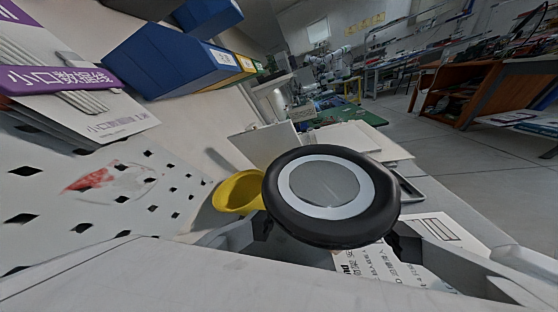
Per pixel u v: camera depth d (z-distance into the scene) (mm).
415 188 247
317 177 72
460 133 1243
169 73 182
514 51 843
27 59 96
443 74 1334
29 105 97
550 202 666
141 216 163
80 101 115
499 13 2710
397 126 1678
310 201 61
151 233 167
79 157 134
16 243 98
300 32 3488
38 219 108
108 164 151
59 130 115
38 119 107
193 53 161
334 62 3932
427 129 1443
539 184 740
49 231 110
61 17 165
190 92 277
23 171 118
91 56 179
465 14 1968
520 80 975
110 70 186
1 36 89
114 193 149
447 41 2151
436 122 1496
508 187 774
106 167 149
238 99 534
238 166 407
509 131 1092
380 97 2807
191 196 249
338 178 69
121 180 157
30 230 104
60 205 118
